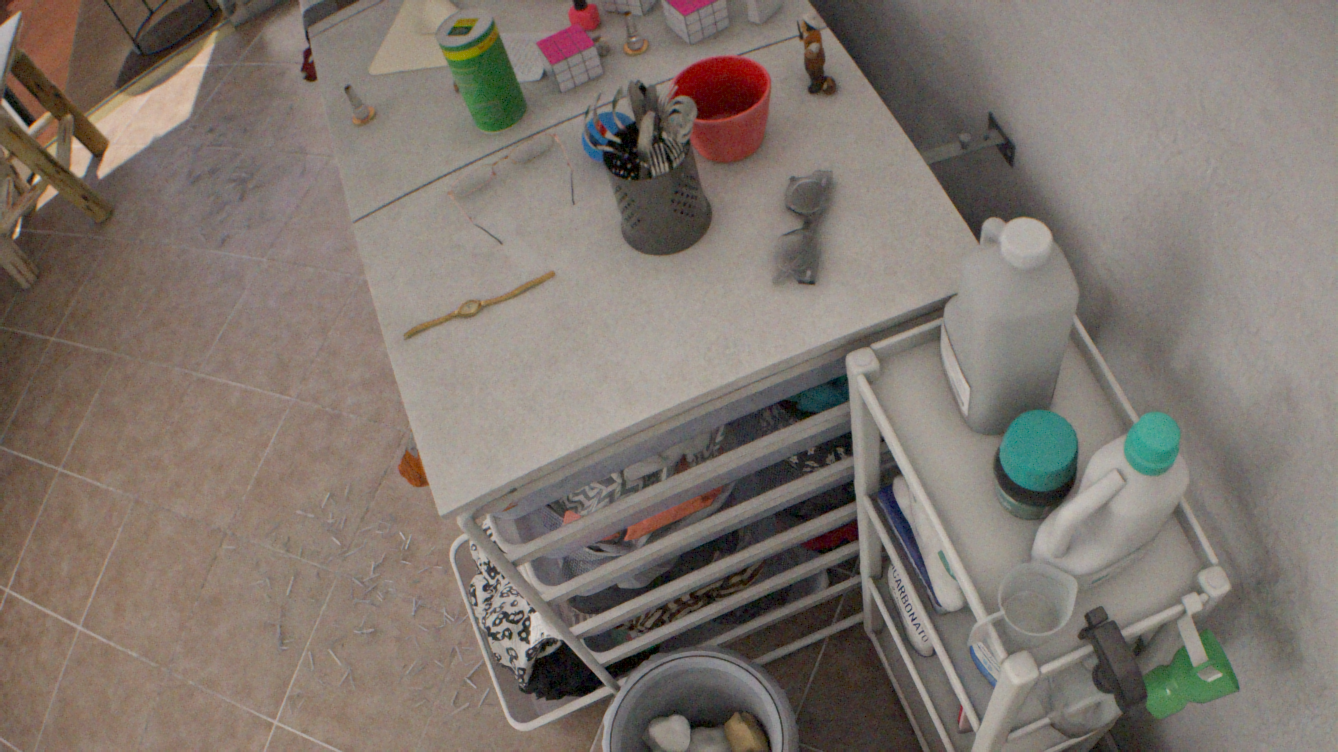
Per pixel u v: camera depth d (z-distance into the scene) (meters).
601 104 1.225
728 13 1.246
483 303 1.175
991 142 1.244
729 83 1.158
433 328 1.177
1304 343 0.881
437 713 2.179
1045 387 1.089
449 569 2.229
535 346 1.165
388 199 1.216
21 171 2.491
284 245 2.405
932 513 1.129
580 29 1.185
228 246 2.420
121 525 2.296
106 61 2.650
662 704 1.944
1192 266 0.999
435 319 1.177
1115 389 1.147
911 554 1.436
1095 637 1.061
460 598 2.217
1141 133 0.947
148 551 2.278
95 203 2.401
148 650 2.236
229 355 2.356
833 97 1.211
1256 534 1.148
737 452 1.365
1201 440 1.173
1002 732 1.332
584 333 1.165
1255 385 1.001
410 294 1.187
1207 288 0.994
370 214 1.218
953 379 1.140
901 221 1.174
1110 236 1.132
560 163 1.210
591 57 1.195
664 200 1.088
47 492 2.330
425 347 1.173
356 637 2.214
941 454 1.171
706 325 1.160
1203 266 0.979
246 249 2.413
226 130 2.506
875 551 1.692
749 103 1.182
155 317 2.397
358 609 2.224
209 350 2.364
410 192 1.218
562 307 1.172
